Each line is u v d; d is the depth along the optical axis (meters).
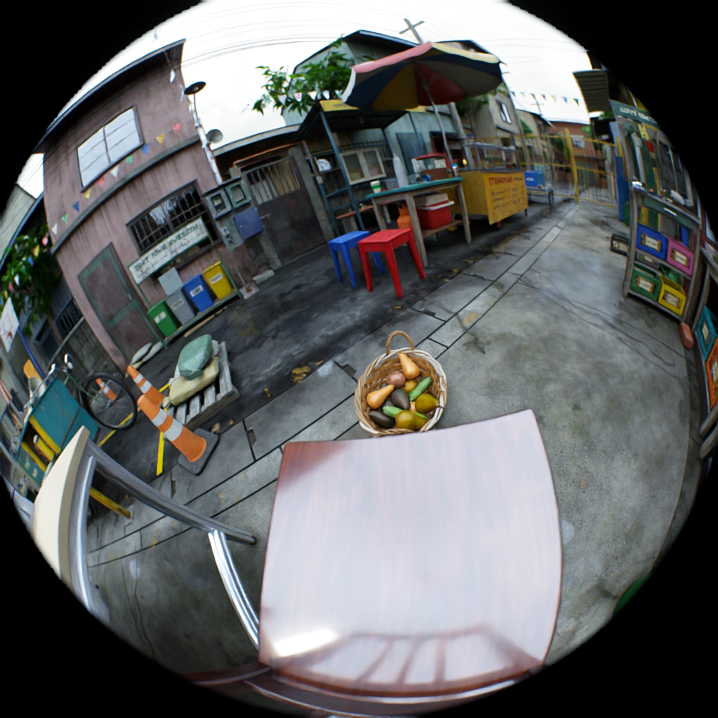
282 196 3.470
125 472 0.294
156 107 1.258
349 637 0.116
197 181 2.530
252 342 1.851
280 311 2.182
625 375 0.533
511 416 0.302
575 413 0.581
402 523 0.241
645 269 0.619
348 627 0.130
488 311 1.217
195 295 2.857
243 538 0.543
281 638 0.112
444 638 0.088
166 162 2.038
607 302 0.868
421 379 0.961
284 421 1.055
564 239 1.716
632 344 0.593
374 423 0.850
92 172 1.132
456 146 4.613
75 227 1.349
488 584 0.133
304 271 3.101
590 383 0.624
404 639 0.102
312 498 0.304
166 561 0.479
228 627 0.267
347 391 1.093
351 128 3.313
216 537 0.441
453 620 0.108
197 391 1.295
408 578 0.176
